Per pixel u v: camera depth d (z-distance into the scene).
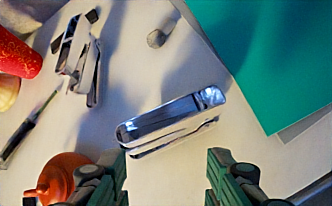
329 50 0.203
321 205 0.978
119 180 0.114
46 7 0.393
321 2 0.218
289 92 0.208
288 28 0.224
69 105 0.318
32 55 0.345
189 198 0.226
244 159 0.218
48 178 0.212
